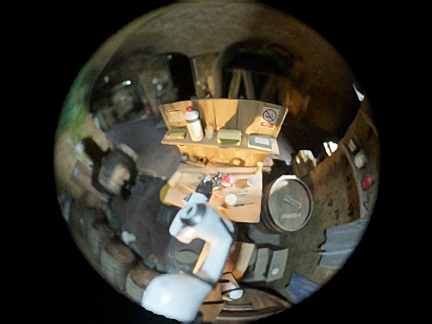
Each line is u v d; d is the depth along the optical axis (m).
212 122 0.610
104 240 0.432
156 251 1.015
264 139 0.564
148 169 2.095
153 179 1.907
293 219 0.610
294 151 2.033
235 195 0.770
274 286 0.360
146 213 1.457
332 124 1.797
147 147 2.608
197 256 0.999
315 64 0.671
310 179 0.804
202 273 0.123
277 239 1.048
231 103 0.472
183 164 1.000
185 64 4.152
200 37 0.968
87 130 0.735
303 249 0.464
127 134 3.524
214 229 0.207
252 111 0.480
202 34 0.861
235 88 2.591
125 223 1.259
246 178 0.849
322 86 1.113
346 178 0.273
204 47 1.334
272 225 0.643
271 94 2.417
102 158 1.291
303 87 1.763
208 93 2.691
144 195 1.649
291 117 2.882
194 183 0.864
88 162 0.873
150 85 2.805
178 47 1.213
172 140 0.662
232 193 0.782
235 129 0.616
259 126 0.547
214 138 0.627
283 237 0.960
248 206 0.703
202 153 0.926
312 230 0.496
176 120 0.646
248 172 0.882
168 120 0.657
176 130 0.683
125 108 4.024
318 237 0.365
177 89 3.982
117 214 1.286
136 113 4.733
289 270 0.414
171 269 0.822
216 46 1.301
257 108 0.456
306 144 2.141
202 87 2.537
